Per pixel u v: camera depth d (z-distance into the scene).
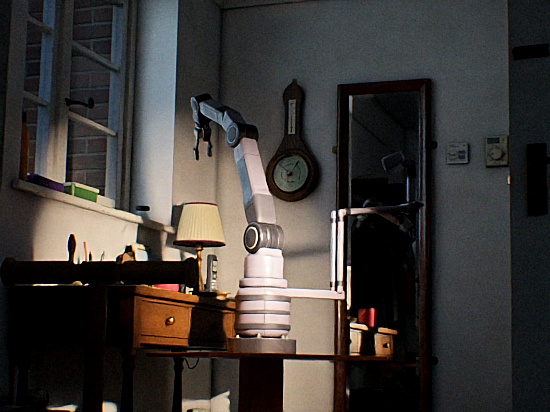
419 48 4.628
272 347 3.150
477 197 4.454
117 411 3.898
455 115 4.535
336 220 3.381
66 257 3.597
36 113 5.006
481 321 4.376
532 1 2.359
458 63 4.563
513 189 2.318
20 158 3.414
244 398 3.206
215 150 4.835
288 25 4.843
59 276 1.416
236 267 4.755
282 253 4.695
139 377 4.069
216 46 4.884
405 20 4.667
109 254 3.878
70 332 3.194
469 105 4.521
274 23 4.867
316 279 4.628
